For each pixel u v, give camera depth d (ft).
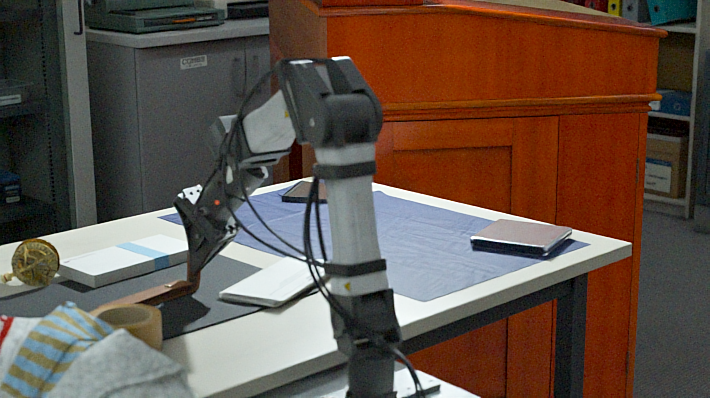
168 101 13.210
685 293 13.611
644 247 15.367
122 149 13.370
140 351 4.902
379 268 5.182
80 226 12.836
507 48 8.939
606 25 8.966
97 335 5.082
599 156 9.271
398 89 8.890
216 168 6.057
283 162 12.094
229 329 5.731
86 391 4.698
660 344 12.098
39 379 4.822
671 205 16.875
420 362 9.504
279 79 5.227
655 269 14.477
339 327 5.189
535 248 6.800
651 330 12.483
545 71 9.027
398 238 7.189
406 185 9.127
